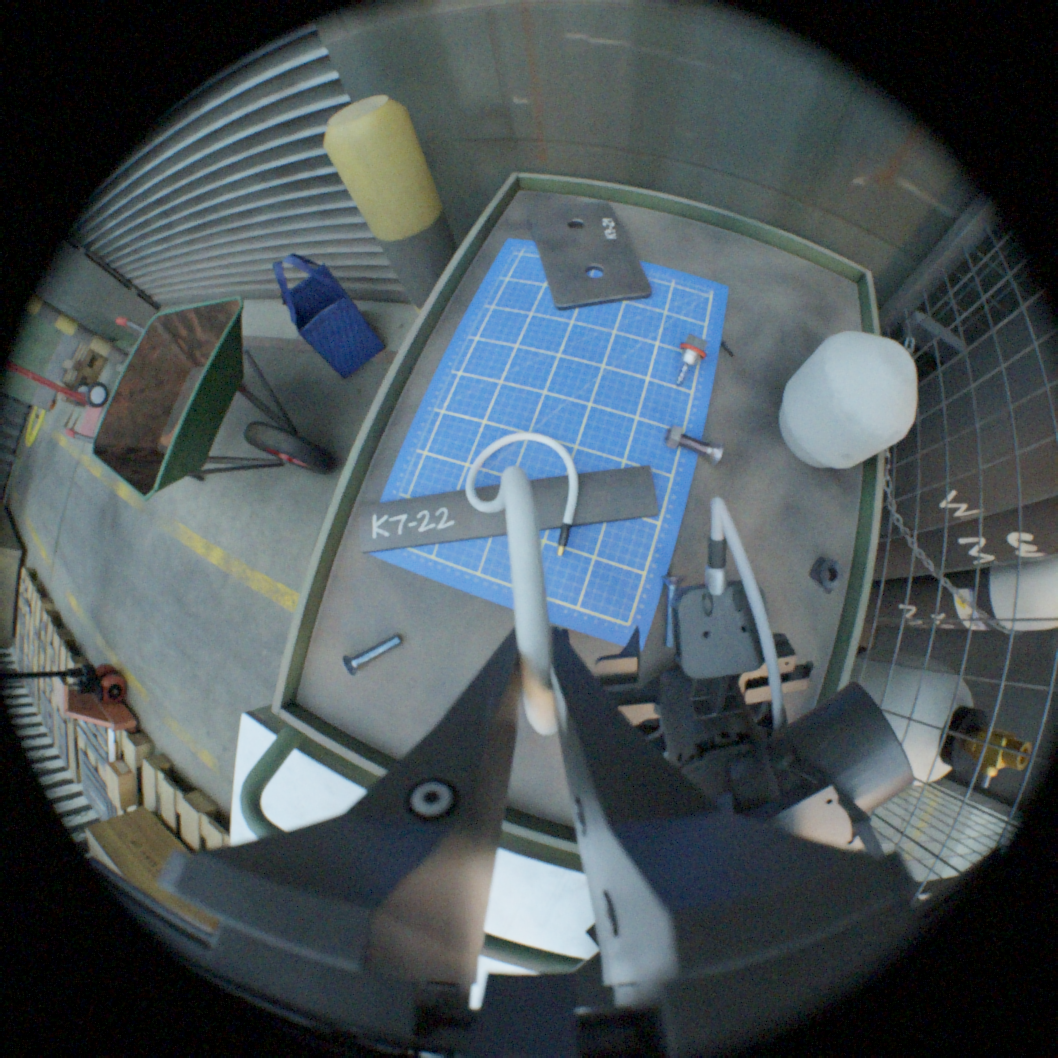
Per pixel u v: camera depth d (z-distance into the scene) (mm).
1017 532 343
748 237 420
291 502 1342
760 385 383
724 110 280
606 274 409
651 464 376
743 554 164
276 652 1251
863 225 339
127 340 1788
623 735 59
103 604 1403
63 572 1508
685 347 362
